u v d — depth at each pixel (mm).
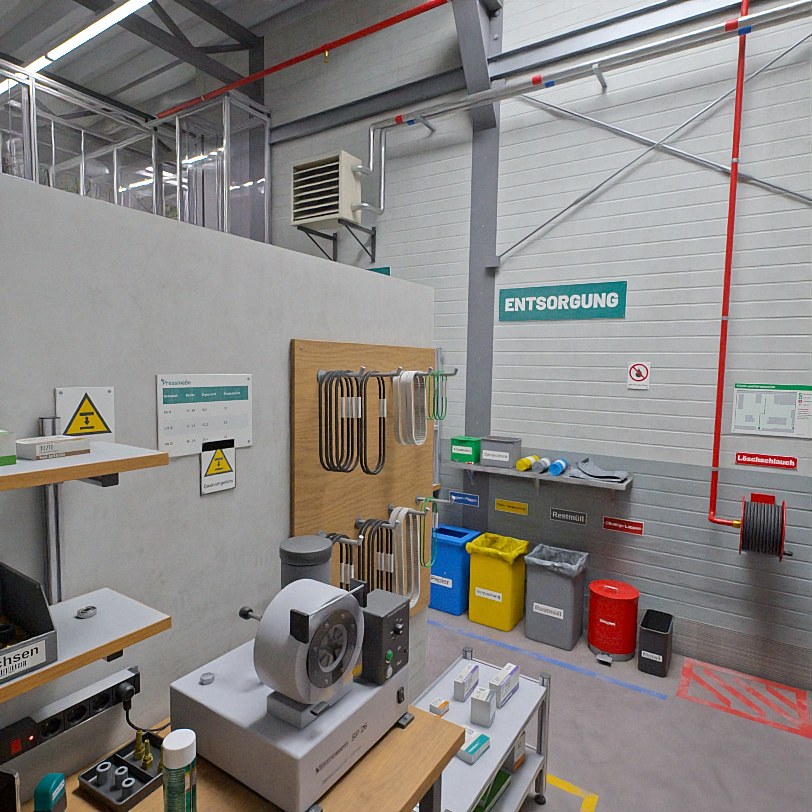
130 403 1277
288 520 1745
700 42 3050
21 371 1083
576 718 2794
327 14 4705
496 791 1987
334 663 1217
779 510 2897
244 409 1562
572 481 3480
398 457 2239
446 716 2004
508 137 3868
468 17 3606
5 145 6931
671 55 3274
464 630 3701
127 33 5326
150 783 1151
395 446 2215
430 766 1250
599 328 3597
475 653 3408
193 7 4598
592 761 2491
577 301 3661
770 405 3095
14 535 1089
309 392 1764
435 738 1344
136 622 1060
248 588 1619
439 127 4167
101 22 3931
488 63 3910
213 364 1467
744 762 2502
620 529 3590
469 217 4071
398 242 4435
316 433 1805
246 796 1154
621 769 2444
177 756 1037
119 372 1251
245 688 1291
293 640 1117
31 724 1098
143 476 1315
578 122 3595
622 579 3607
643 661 3224
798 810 2234
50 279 1117
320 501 1842
